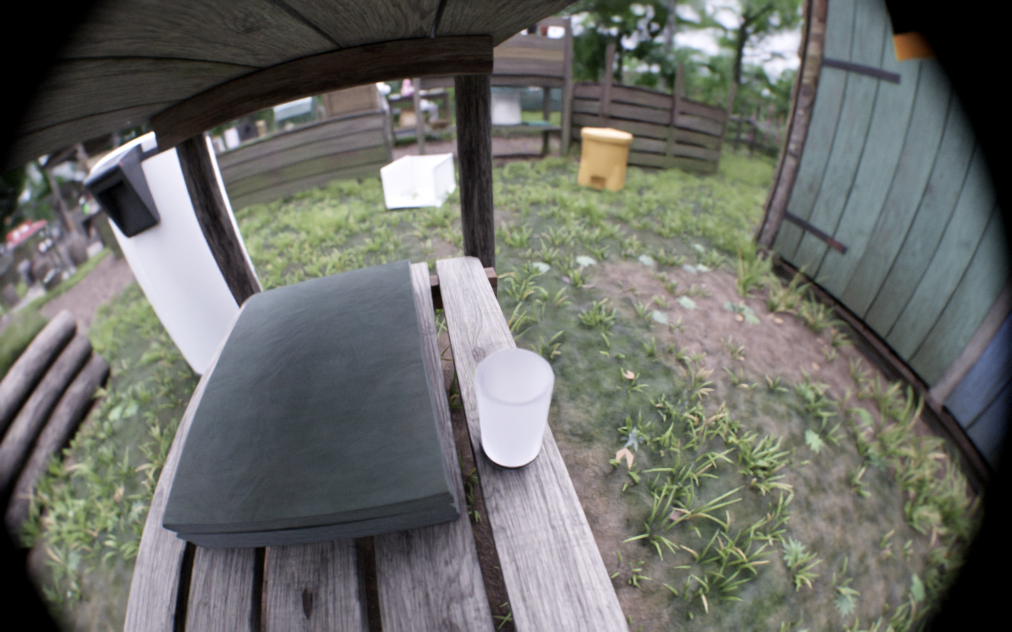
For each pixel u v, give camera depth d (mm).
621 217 1605
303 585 226
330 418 299
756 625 309
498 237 1410
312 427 289
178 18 90
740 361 791
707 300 1029
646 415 678
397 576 245
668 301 1022
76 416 537
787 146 934
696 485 538
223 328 725
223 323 721
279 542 246
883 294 638
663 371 778
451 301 574
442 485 249
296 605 210
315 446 273
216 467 243
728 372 761
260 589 223
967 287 306
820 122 701
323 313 436
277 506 223
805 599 310
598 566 249
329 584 231
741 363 784
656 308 991
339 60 356
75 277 1907
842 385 679
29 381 356
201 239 597
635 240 1404
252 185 2202
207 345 708
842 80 530
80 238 2083
